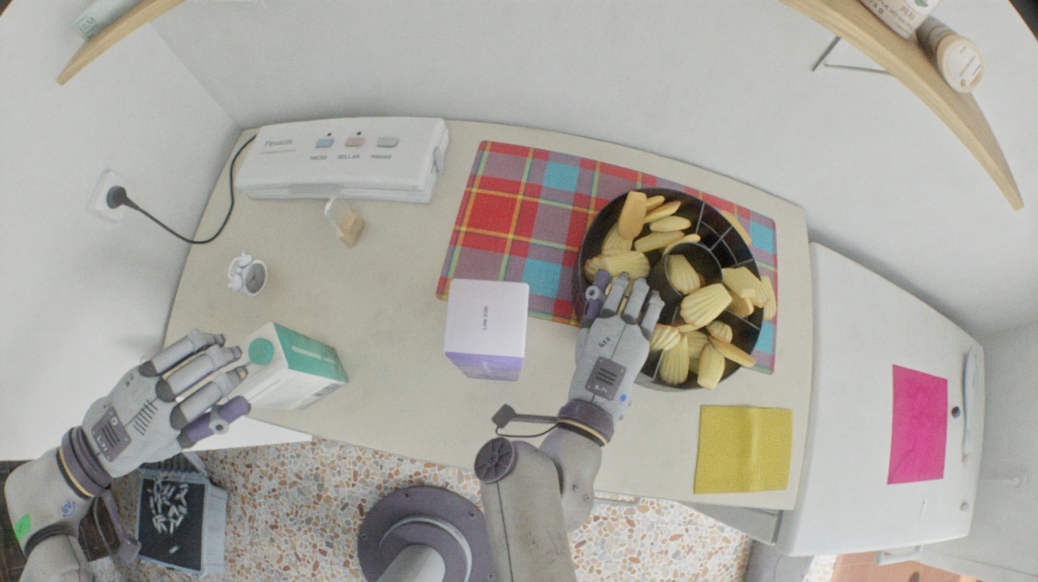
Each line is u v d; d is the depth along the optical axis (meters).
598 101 0.512
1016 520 0.370
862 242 0.610
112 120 0.285
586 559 1.386
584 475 0.385
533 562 0.274
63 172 0.234
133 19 0.111
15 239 0.182
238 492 1.399
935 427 0.567
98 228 0.350
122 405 0.201
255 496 1.399
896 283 0.685
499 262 0.573
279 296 0.572
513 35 0.401
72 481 0.169
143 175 0.410
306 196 0.572
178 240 0.558
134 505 1.380
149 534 1.151
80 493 0.177
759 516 0.672
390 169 0.513
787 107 0.384
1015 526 0.367
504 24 0.381
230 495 1.397
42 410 0.288
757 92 0.384
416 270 0.575
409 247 0.579
